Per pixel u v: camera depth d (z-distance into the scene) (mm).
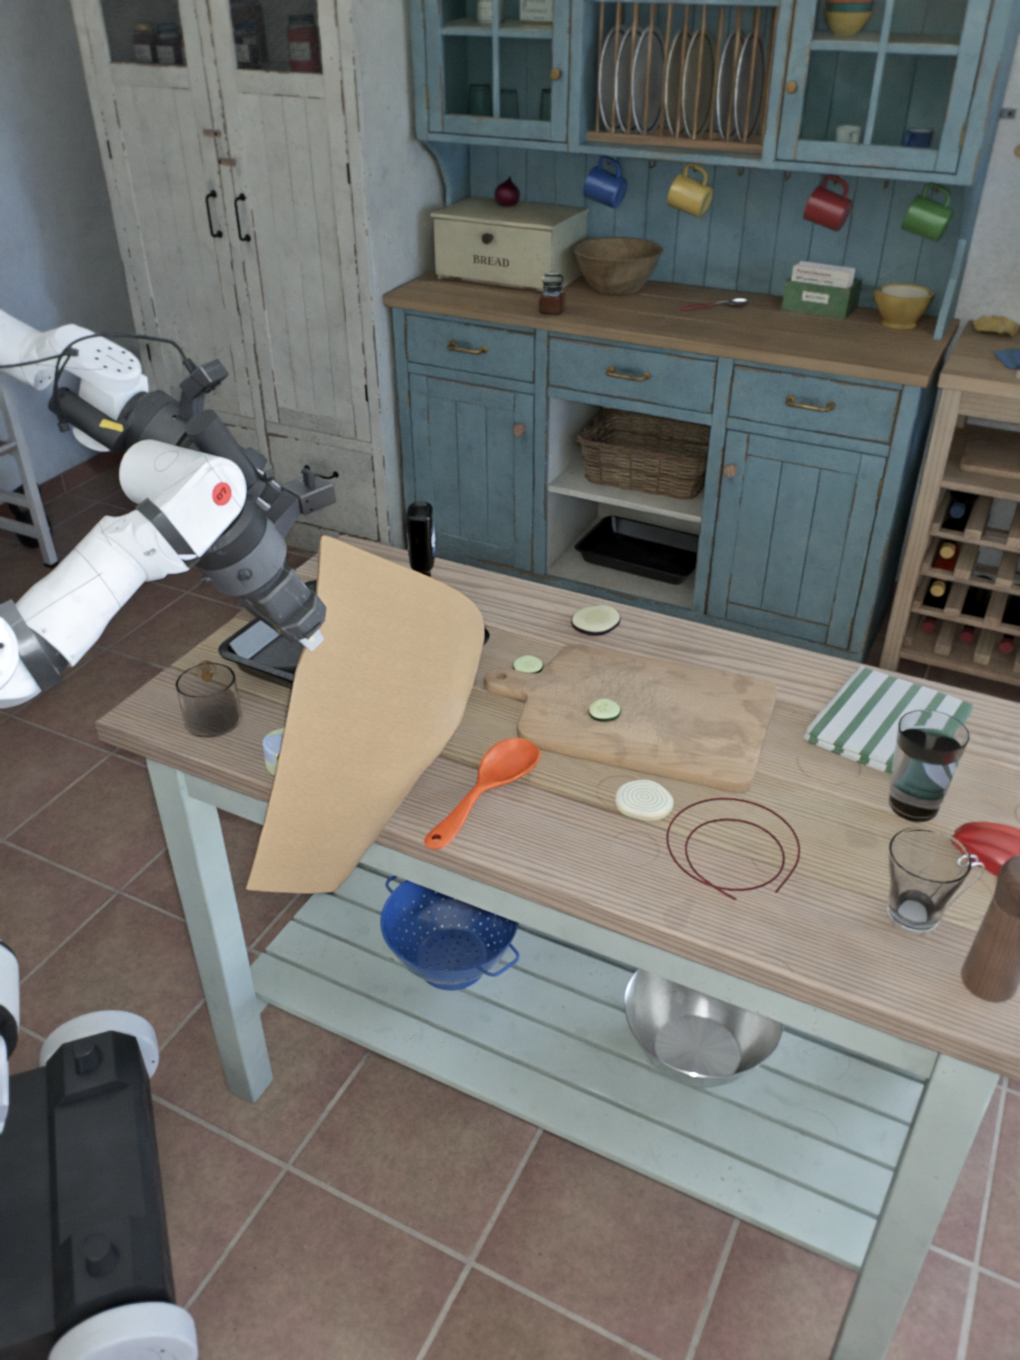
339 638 1290
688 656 1653
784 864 1294
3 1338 1527
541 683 1569
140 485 1066
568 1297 1727
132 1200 1665
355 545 1948
